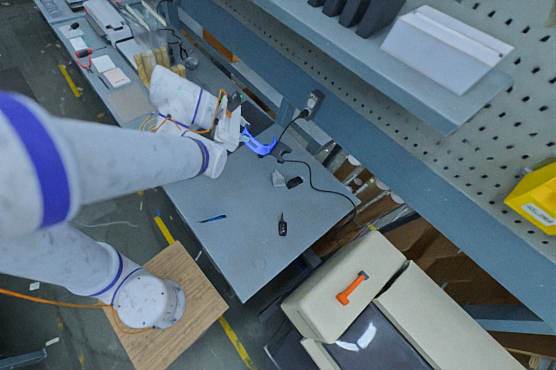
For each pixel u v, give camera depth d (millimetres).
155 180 333
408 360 624
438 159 601
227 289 1571
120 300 569
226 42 1052
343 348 641
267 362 1393
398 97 404
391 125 652
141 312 560
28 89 2319
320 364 779
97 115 2230
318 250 1620
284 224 801
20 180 148
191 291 861
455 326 650
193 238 849
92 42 1241
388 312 674
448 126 368
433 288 701
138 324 548
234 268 733
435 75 403
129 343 771
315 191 894
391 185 748
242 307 1525
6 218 150
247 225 806
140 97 1064
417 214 816
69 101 2290
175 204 824
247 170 917
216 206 832
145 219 1765
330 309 668
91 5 1232
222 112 620
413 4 489
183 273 889
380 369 609
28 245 307
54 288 1497
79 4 1363
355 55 428
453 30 386
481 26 430
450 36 382
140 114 1014
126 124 984
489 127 491
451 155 573
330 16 486
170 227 1750
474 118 503
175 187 857
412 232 1101
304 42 738
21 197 152
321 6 512
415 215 824
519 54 411
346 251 828
